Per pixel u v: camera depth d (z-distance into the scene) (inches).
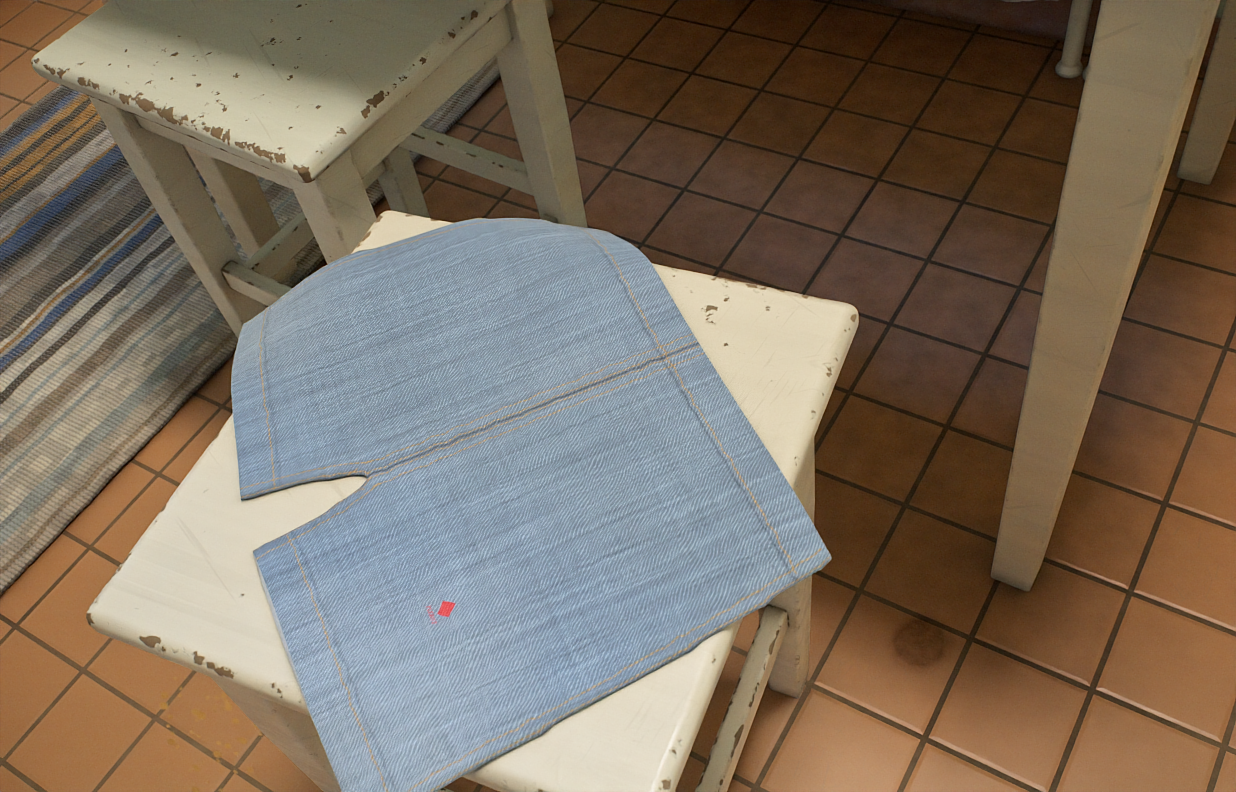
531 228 28.91
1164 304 46.30
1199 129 48.17
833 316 25.64
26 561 46.52
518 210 55.44
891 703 37.98
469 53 37.54
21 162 63.42
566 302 26.82
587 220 54.29
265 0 37.31
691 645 21.21
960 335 46.87
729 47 60.81
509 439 24.73
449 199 56.68
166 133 38.27
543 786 20.13
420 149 48.33
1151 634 38.11
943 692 37.95
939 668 38.47
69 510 47.75
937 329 47.23
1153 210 26.87
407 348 26.79
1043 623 38.89
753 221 52.62
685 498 23.16
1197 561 39.43
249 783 39.61
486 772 20.49
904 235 50.70
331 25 35.84
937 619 39.54
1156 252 48.01
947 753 36.72
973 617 39.39
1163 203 49.61
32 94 67.98
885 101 56.34
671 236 52.81
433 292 27.81
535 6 38.70
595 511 23.29
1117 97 23.99
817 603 40.56
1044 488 34.91
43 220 59.95
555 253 27.91
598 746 20.40
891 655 38.99
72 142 63.86
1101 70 23.73
